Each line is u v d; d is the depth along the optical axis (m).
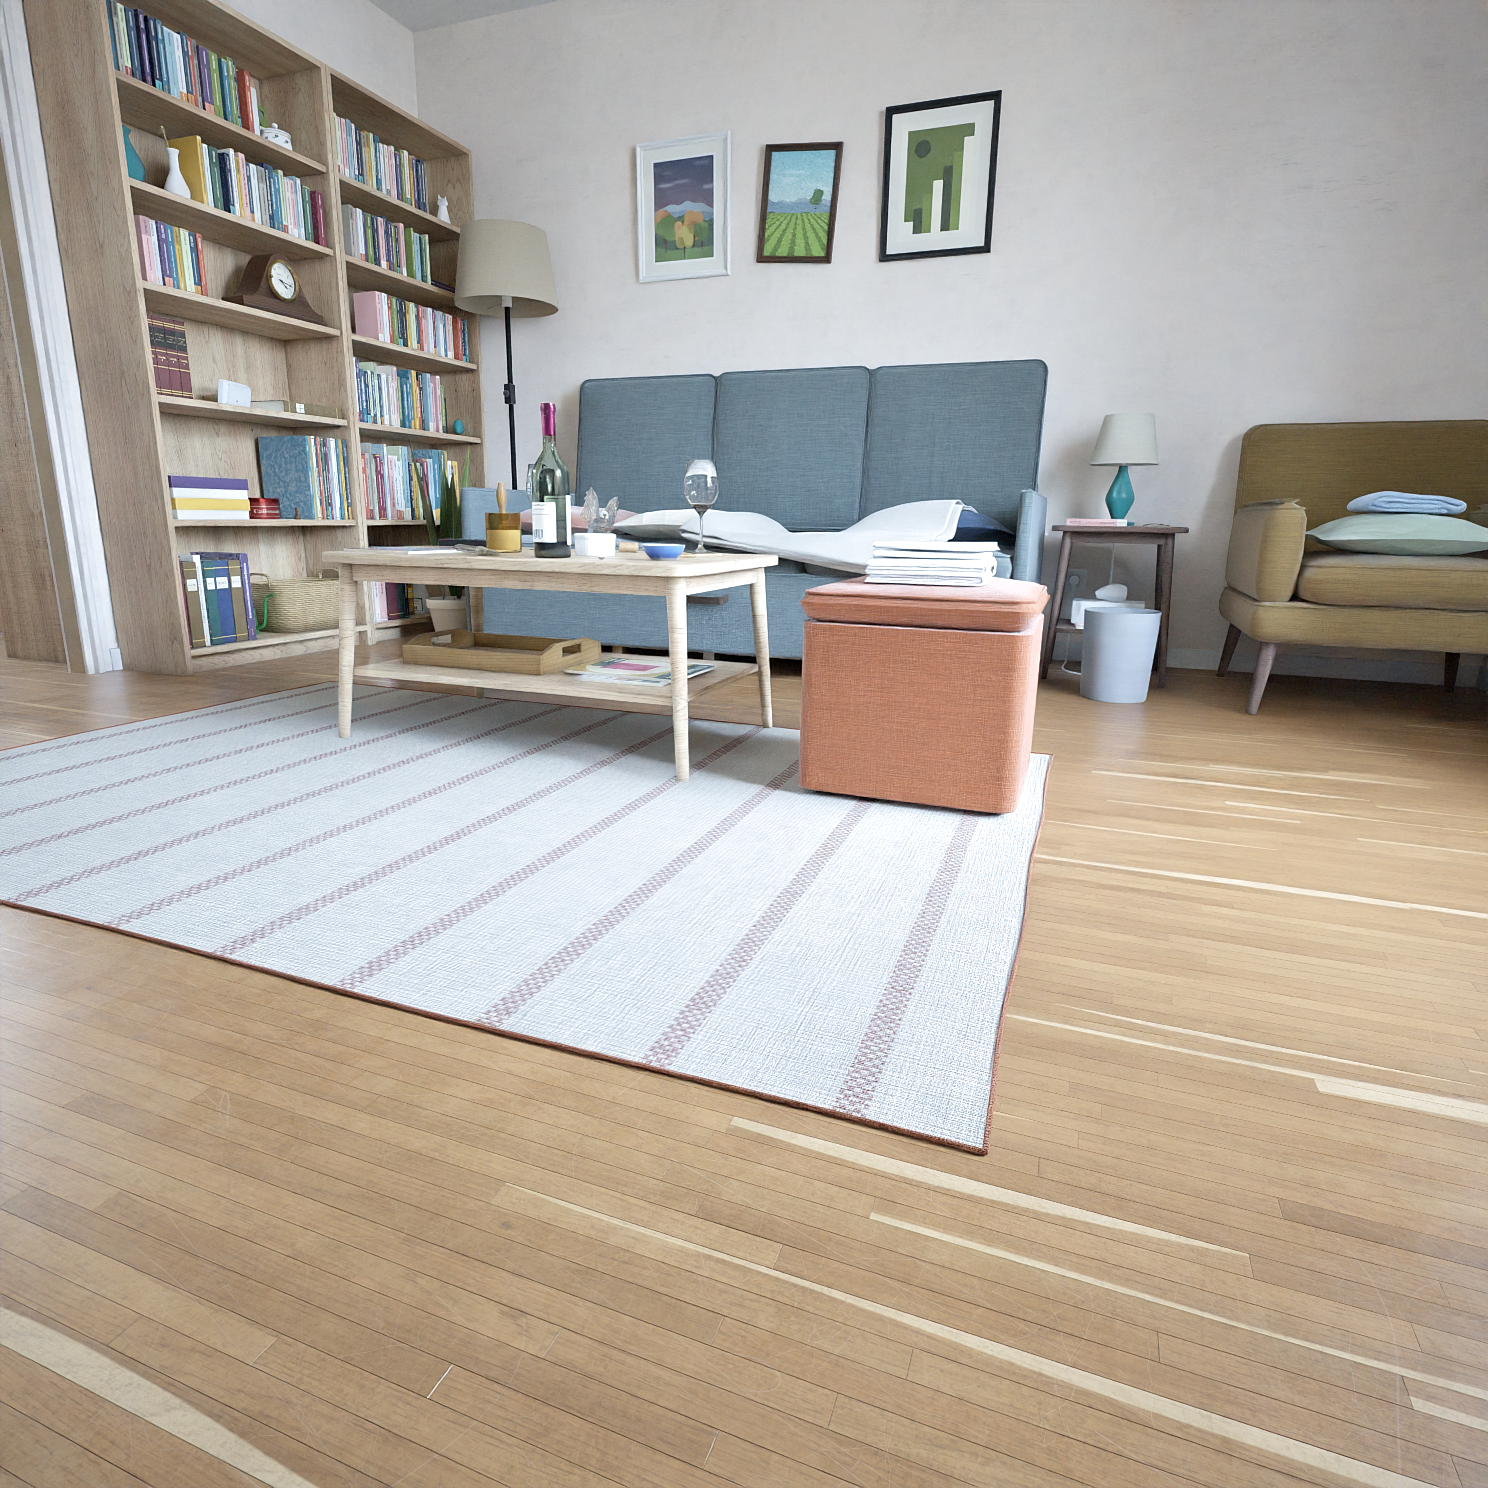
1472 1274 0.635
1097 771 1.898
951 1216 0.681
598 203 3.695
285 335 3.267
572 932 1.123
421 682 2.777
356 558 1.925
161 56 2.585
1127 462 2.934
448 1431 0.516
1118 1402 0.539
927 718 1.567
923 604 1.525
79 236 2.594
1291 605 2.393
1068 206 3.092
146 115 2.699
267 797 1.633
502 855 1.372
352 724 2.200
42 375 2.621
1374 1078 0.858
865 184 3.312
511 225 3.491
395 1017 0.937
